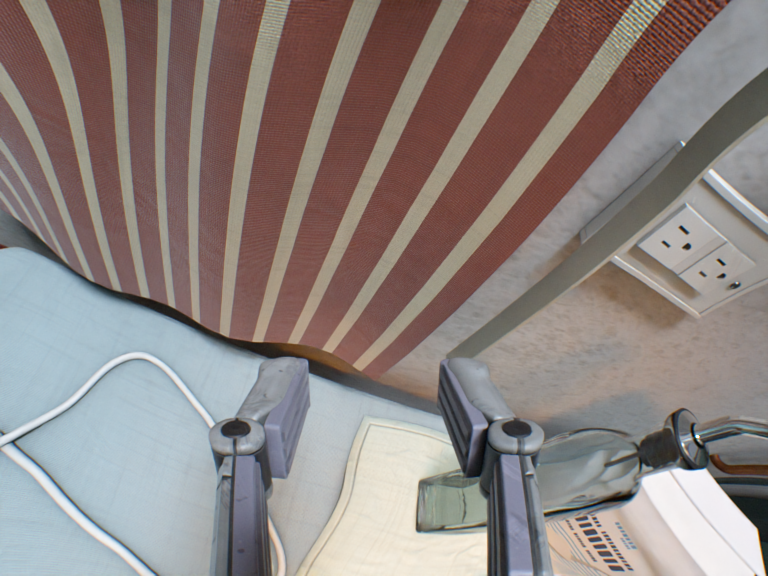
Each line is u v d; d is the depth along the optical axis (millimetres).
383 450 337
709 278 179
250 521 53
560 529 283
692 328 233
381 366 272
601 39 86
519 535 51
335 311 243
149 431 269
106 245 225
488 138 128
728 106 95
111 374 276
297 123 127
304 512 287
